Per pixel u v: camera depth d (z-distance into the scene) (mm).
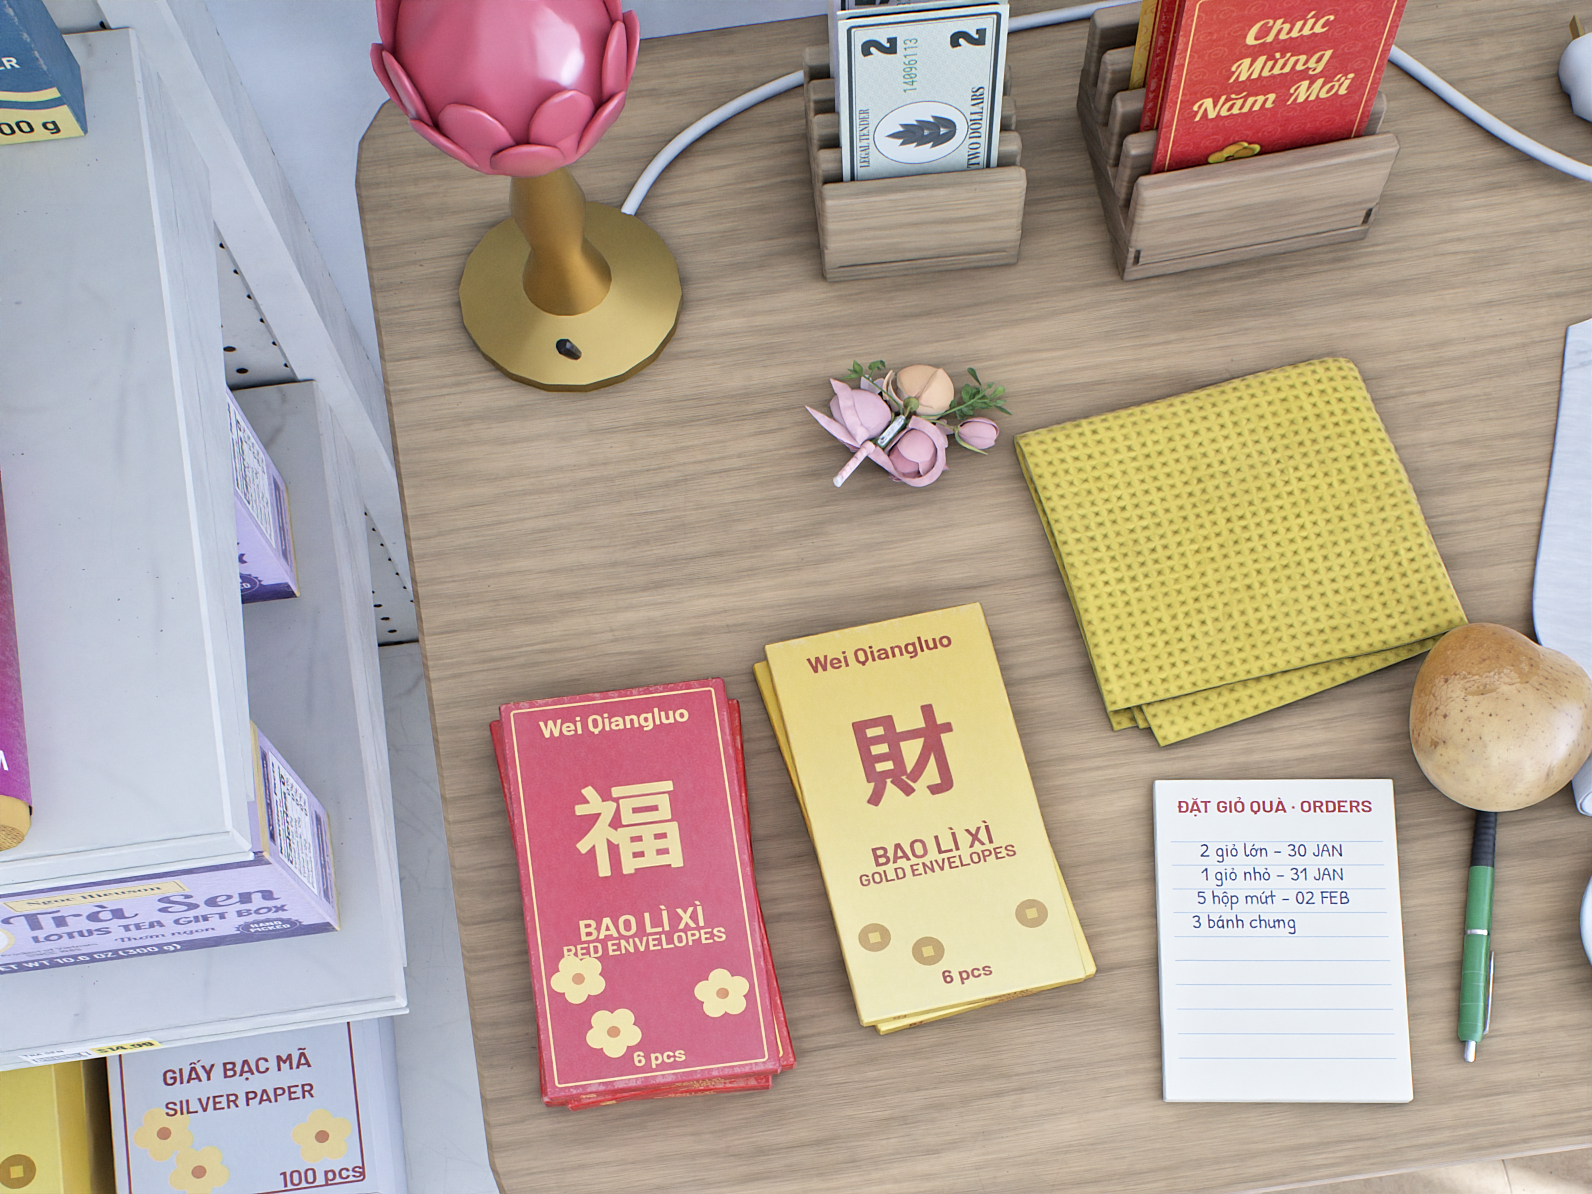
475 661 1056
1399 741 1037
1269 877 1014
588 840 996
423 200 1117
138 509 948
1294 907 1010
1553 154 1096
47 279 975
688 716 1009
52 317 971
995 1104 999
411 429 1087
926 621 1031
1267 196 1045
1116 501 1057
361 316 1381
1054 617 1056
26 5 930
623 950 983
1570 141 1111
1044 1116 997
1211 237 1072
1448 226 1102
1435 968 1010
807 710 1022
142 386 962
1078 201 1110
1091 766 1037
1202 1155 991
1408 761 1035
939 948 993
